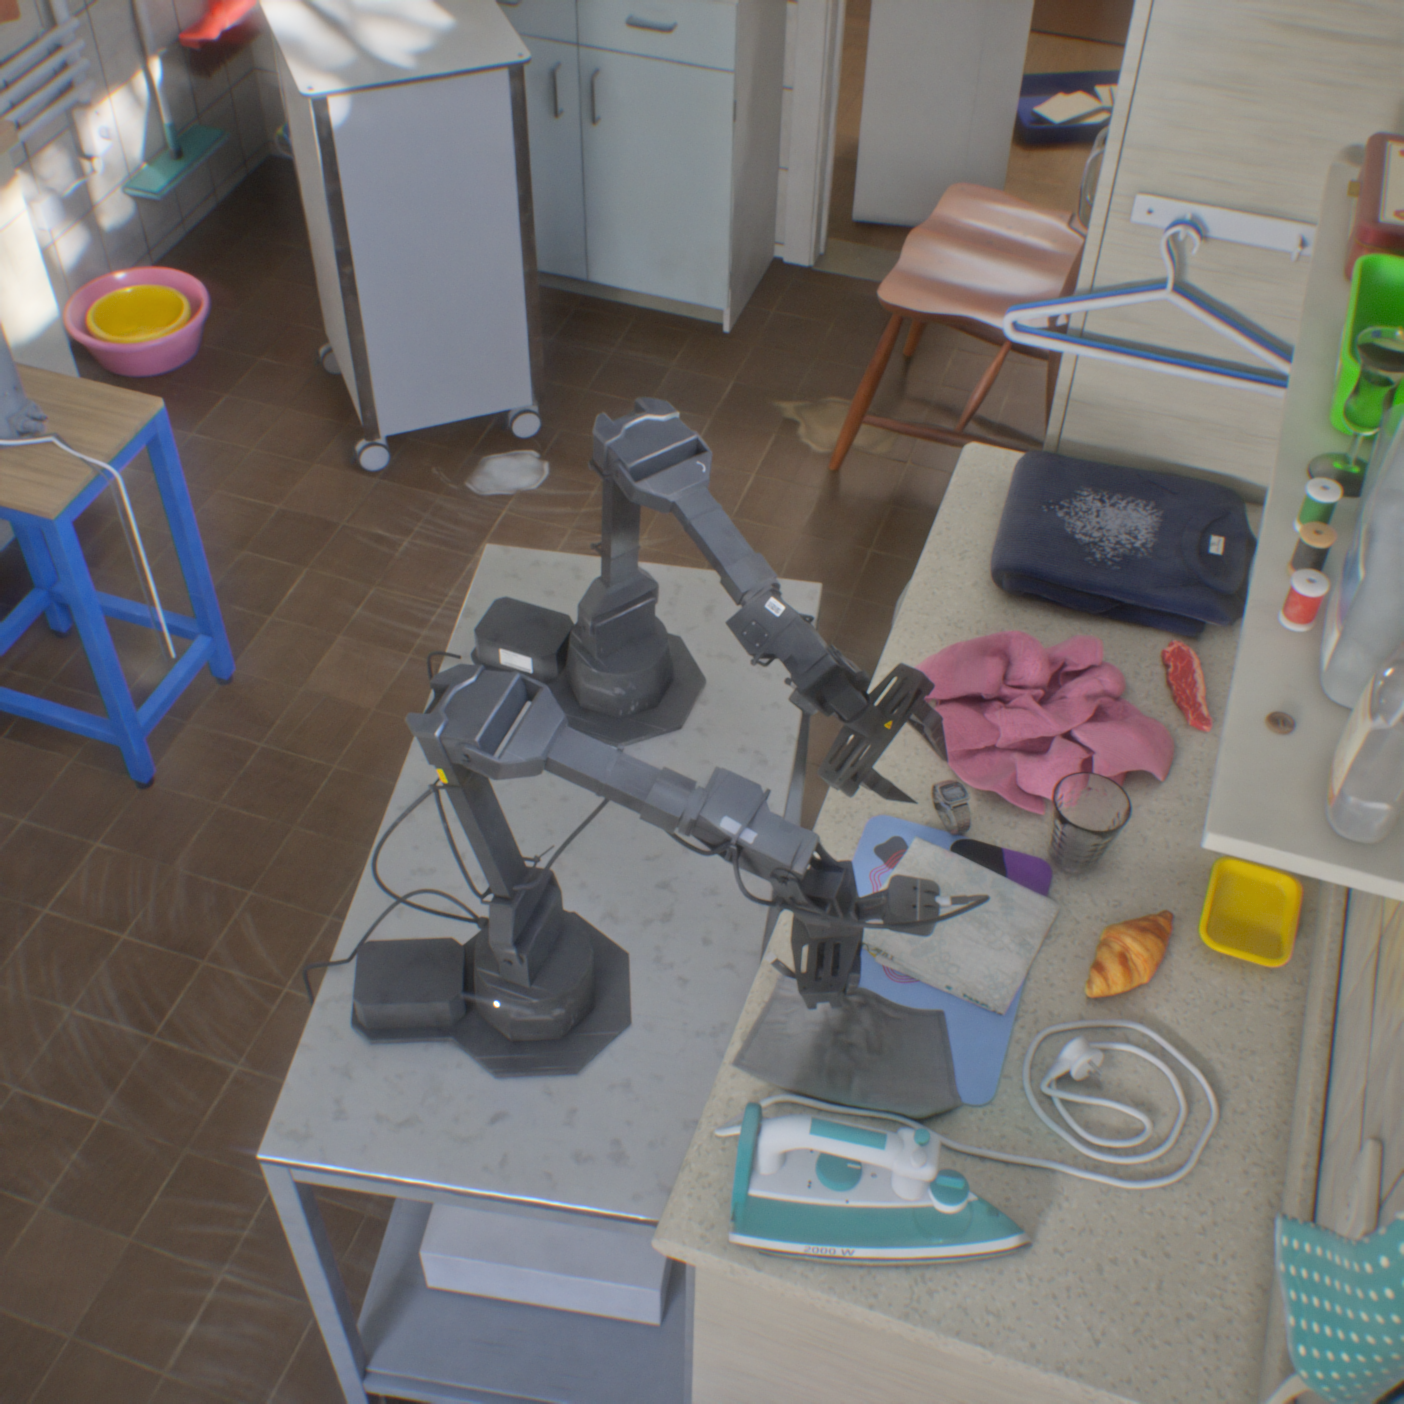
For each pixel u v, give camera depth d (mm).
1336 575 1369
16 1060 2642
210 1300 2379
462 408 3618
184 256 4237
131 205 4059
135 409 2724
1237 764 1226
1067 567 2070
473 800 1583
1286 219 1962
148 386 3859
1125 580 2064
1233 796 1205
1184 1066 1648
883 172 4213
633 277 3992
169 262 4217
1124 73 1911
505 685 1507
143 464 3665
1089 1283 1495
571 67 3661
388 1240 2226
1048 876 1804
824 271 4221
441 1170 1671
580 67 3654
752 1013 1684
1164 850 1833
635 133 3720
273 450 3703
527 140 3231
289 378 3886
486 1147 1689
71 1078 2621
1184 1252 1516
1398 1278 753
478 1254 2092
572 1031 1773
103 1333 2345
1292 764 1227
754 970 1839
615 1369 2097
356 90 3029
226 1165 2524
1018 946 1736
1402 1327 756
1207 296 2063
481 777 1593
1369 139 1741
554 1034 1760
